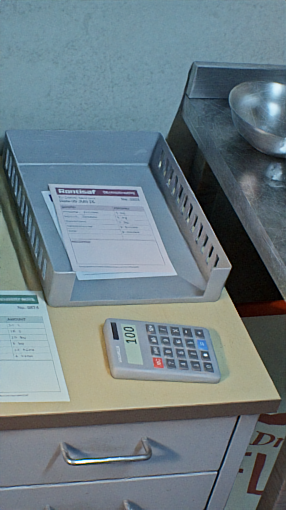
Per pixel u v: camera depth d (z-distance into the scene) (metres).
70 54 1.804
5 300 1.601
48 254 1.592
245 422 1.577
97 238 1.738
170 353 1.546
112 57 1.825
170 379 1.524
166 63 1.856
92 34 1.791
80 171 1.877
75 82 1.837
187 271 1.717
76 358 1.535
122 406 1.478
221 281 1.649
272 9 1.841
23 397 1.460
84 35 1.789
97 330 1.586
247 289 2.211
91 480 1.576
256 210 1.663
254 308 1.791
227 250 2.137
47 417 1.450
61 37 1.781
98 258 1.700
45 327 1.571
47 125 1.875
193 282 1.698
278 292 2.237
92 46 1.804
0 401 1.447
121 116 1.898
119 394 1.495
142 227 1.779
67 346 1.550
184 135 1.953
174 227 1.799
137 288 1.666
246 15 1.836
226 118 1.855
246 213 1.684
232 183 1.729
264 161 1.772
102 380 1.510
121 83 1.859
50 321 1.584
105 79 1.847
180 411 1.504
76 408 1.462
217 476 1.640
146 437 1.539
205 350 1.571
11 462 1.508
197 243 1.752
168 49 1.841
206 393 1.523
